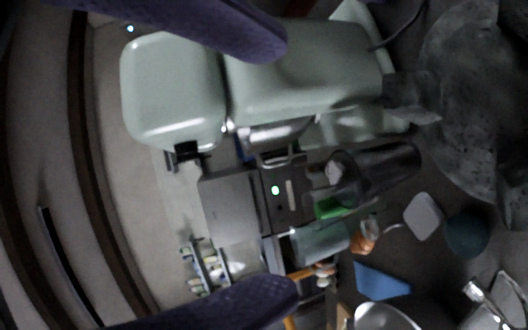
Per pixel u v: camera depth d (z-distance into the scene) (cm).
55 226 112.7
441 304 20.7
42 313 59.9
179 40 20.7
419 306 20.7
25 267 59.3
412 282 30.9
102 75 212.9
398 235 35.3
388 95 13.9
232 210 189.3
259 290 7.2
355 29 25.8
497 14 5.2
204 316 5.4
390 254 38.1
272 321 5.9
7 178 62.2
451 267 21.6
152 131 21.4
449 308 20.2
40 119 111.1
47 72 116.4
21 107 86.2
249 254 269.0
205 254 256.9
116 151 225.8
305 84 23.9
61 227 120.1
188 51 21.0
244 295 6.9
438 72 12.1
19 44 71.1
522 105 5.5
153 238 241.9
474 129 9.9
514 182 5.7
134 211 235.0
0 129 57.7
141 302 187.5
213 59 22.6
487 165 9.5
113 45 211.8
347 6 27.9
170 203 244.2
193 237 250.8
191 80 21.1
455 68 10.3
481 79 8.2
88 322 103.2
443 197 23.8
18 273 56.4
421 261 28.8
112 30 208.5
